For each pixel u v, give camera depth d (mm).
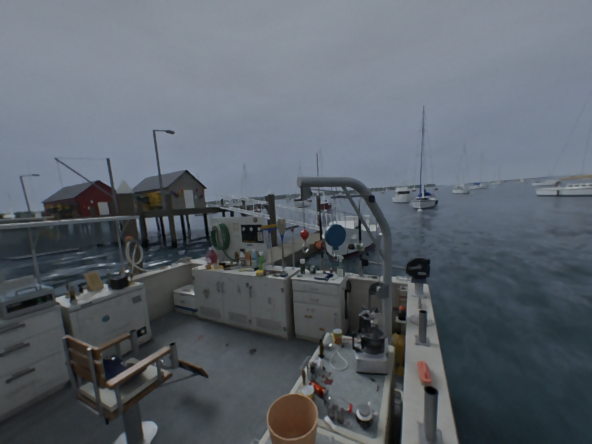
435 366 1420
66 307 2469
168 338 3286
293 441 979
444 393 1223
